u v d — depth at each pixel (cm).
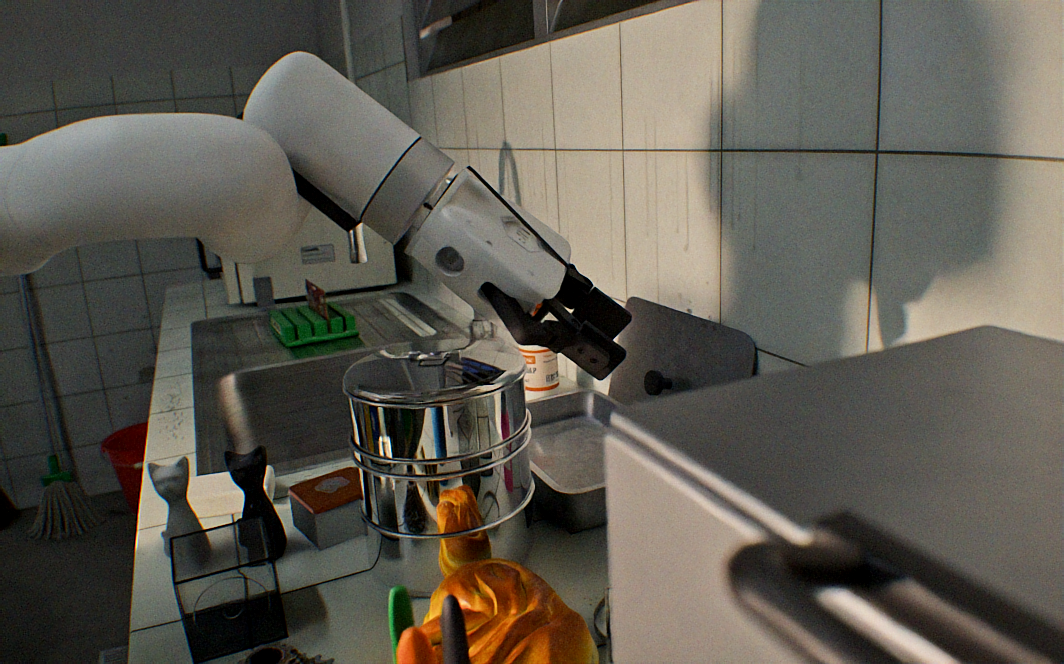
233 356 146.5
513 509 67.4
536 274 51.9
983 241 53.5
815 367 29.3
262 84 49.5
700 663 22.8
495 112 133.0
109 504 271.3
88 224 42.2
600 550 72.3
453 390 61.5
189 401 121.0
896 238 60.5
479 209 53.3
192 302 196.9
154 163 42.5
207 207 43.3
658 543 24.0
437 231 50.8
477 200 54.1
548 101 113.2
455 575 61.3
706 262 83.7
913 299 59.9
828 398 26.1
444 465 62.7
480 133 141.3
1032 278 50.4
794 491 19.8
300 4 275.0
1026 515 17.8
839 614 12.2
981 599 13.9
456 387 61.8
